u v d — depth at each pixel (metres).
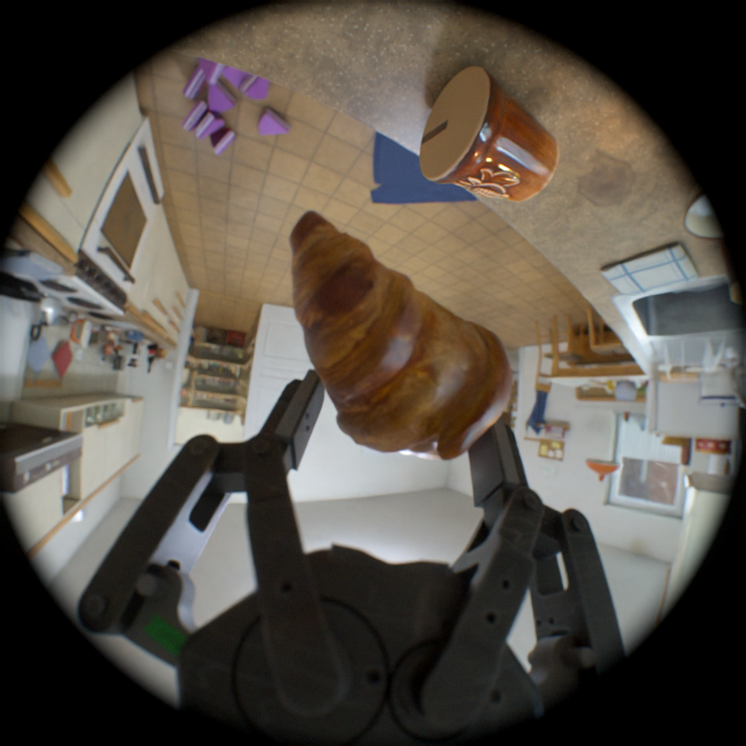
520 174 0.184
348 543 2.646
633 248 0.322
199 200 1.426
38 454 0.672
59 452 0.823
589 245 0.354
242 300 3.406
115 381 2.272
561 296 2.182
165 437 2.834
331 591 0.050
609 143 0.180
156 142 0.930
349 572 0.054
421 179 1.192
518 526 0.065
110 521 1.963
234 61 0.155
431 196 1.307
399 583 0.053
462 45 0.135
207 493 0.078
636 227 0.278
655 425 1.272
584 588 0.051
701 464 1.773
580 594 0.050
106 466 1.577
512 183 0.194
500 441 0.091
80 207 0.592
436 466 5.004
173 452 2.871
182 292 2.504
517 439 3.983
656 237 0.279
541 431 3.659
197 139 0.959
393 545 2.688
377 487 4.320
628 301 0.485
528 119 0.153
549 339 3.509
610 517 2.540
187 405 5.134
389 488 4.440
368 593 0.051
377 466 4.334
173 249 1.825
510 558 0.054
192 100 0.746
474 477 0.099
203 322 4.862
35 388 1.036
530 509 0.070
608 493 2.764
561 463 3.293
